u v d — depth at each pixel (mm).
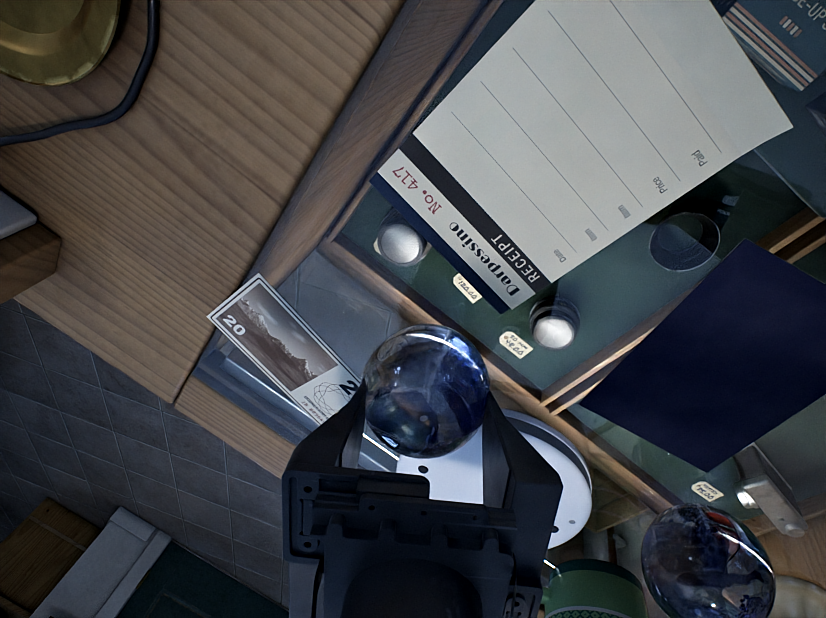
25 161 314
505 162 227
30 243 328
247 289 326
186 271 332
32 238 331
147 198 306
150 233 321
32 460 2741
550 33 194
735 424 286
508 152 224
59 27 250
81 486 2763
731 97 189
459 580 183
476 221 247
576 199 228
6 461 2847
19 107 292
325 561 187
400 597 169
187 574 2774
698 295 248
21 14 252
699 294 248
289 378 366
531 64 202
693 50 184
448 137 227
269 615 2898
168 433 2188
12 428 2580
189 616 2666
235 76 247
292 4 221
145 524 2784
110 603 2478
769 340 252
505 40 199
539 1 189
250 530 2514
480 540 187
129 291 359
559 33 193
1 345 2145
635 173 215
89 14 235
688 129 200
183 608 2675
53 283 377
